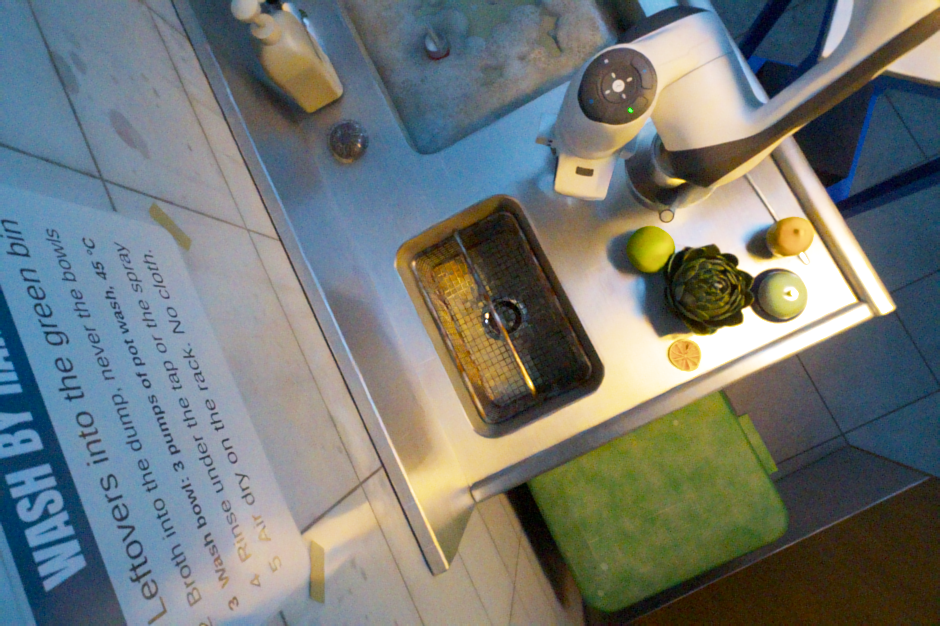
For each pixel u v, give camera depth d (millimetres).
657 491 1043
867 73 434
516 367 1053
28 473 249
